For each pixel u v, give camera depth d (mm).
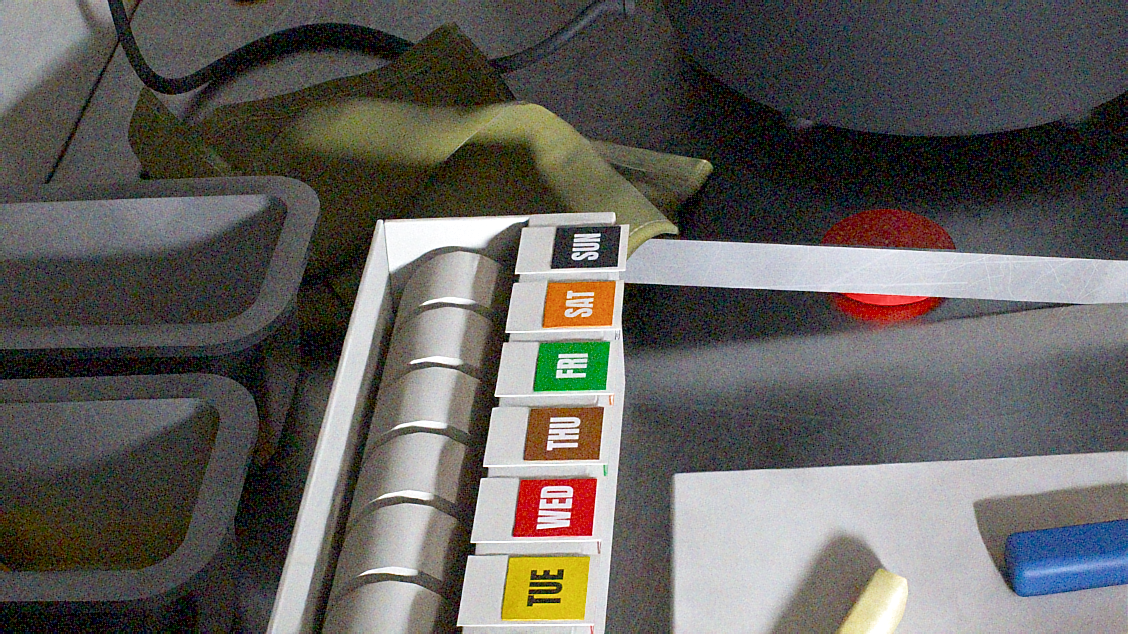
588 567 588
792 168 897
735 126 931
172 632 620
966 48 838
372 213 822
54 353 706
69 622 617
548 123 842
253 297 798
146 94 936
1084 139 898
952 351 778
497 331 719
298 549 609
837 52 856
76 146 971
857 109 873
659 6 1037
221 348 700
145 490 691
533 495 616
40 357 708
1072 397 749
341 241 820
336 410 667
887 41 842
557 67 992
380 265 746
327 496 651
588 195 811
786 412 756
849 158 900
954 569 660
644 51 998
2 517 701
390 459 654
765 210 871
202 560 606
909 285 797
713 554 676
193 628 628
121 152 962
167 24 1072
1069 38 843
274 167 866
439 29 1001
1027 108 865
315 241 820
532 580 585
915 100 860
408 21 1048
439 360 695
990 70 846
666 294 826
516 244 752
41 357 708
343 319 811
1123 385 752
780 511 691
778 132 924
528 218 747
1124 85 886
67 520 699
